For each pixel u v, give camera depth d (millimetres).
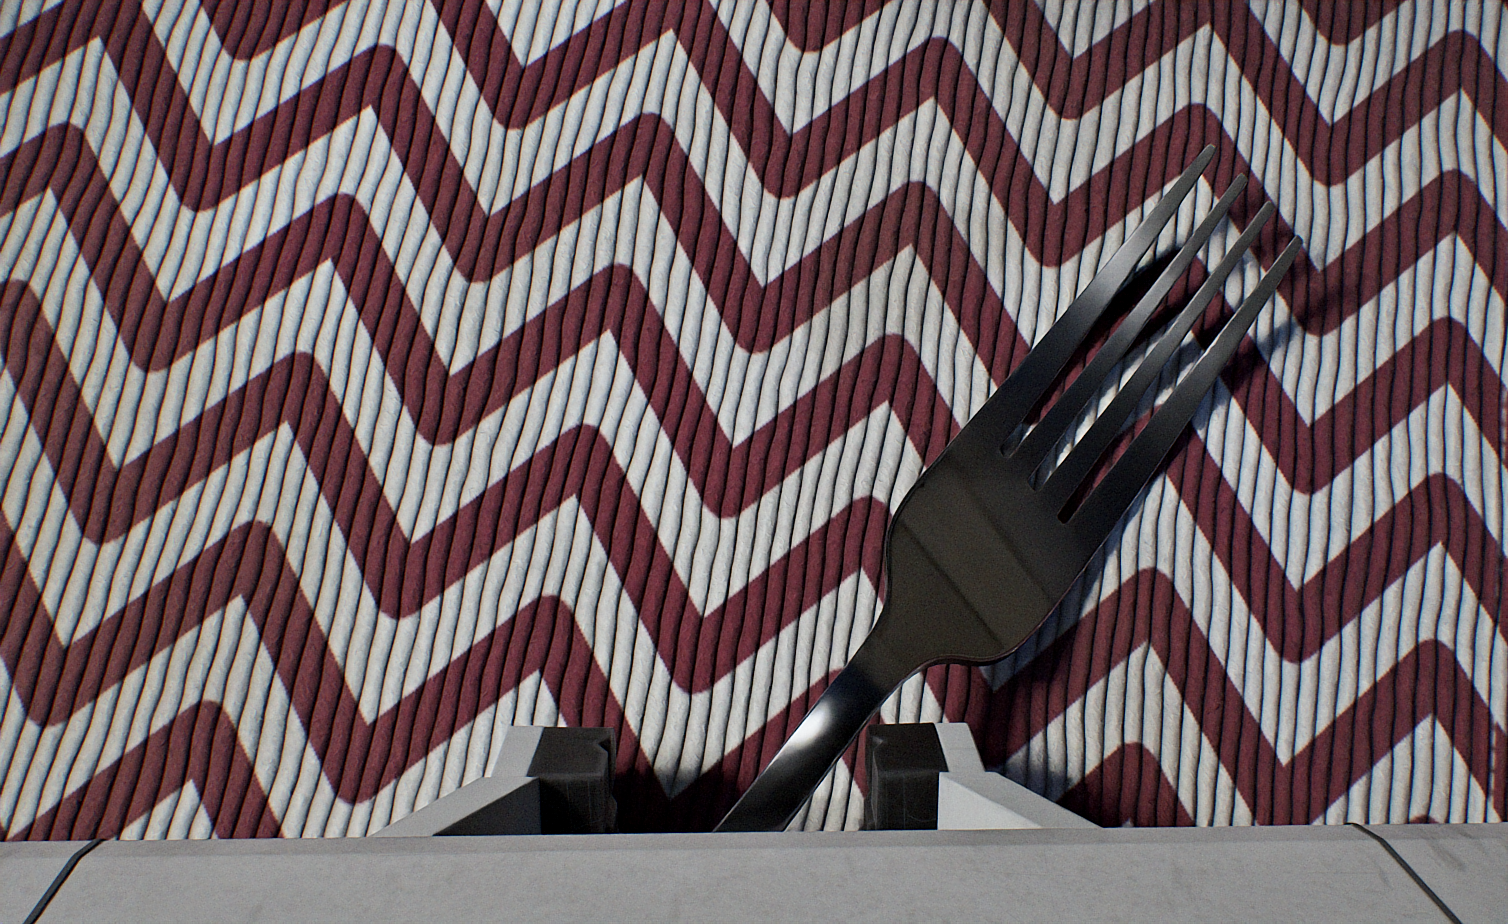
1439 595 211
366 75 220
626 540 205
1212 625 208
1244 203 225
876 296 217
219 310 209
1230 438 215
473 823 157
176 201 212
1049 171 224
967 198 222
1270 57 232
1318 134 229
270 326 209
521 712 198
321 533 202
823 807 197
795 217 219
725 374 212
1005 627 197
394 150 217
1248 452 215
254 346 208
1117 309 219
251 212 213
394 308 211
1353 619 209
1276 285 211
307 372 207
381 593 200
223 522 201
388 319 210
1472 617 211
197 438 204
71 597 197
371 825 193
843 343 214
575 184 218
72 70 216
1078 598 207
